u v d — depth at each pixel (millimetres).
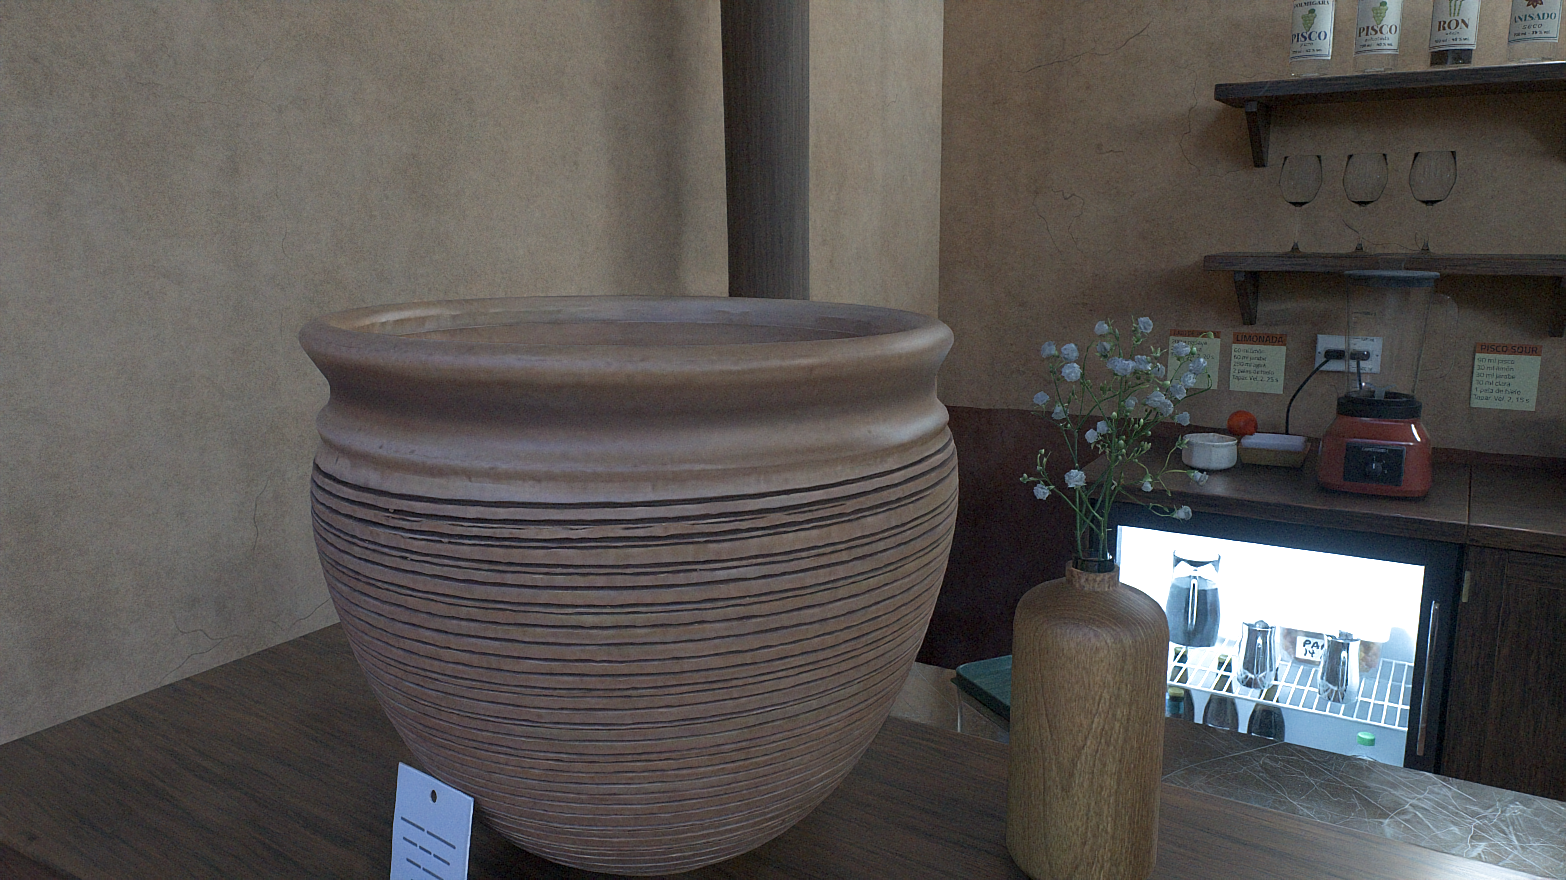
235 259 1169
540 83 1519
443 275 1407
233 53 1147
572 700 364
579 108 1588
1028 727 438
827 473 372
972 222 2640
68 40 1014
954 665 2864
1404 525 1806
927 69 2546
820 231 2201
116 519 1090
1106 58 2419
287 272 1222
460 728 385
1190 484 2024
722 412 355
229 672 670
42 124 1002
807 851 476
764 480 360
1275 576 2344
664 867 427
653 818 395
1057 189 2522
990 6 2531
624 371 339
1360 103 2185
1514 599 1760
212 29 1126
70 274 1033
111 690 1101
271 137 1191
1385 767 951
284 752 569
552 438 351
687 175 1818
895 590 398
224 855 477
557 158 1560
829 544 372
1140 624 420
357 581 384
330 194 1258
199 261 1137
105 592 1087
